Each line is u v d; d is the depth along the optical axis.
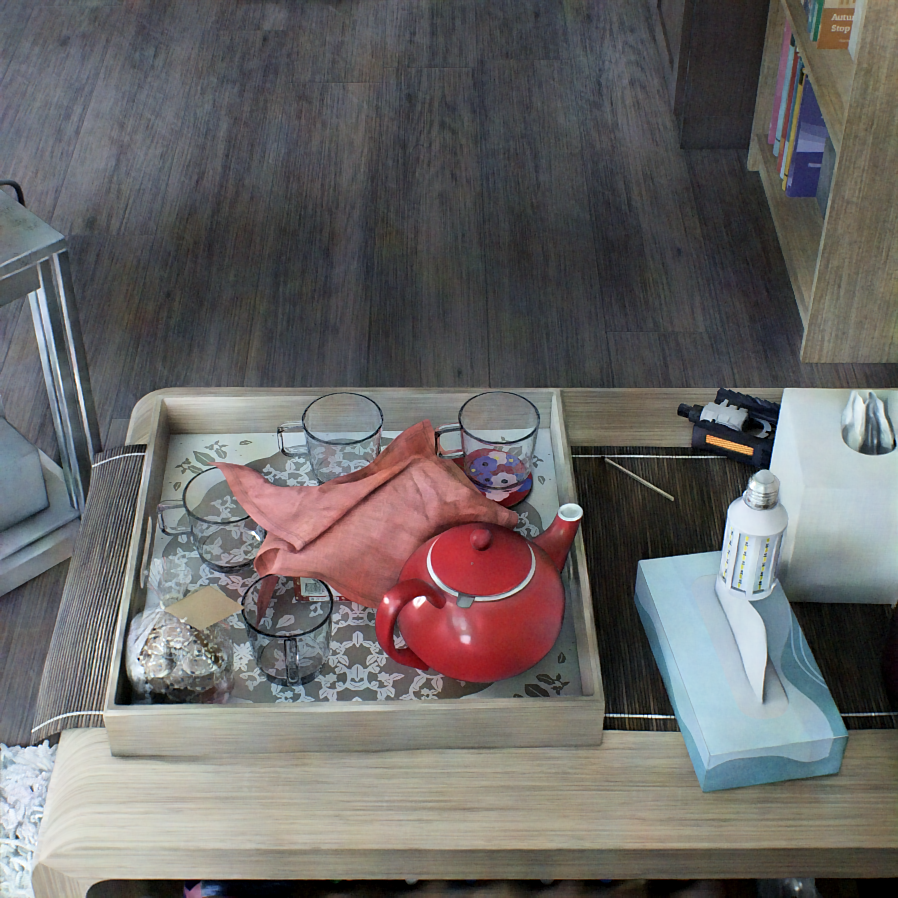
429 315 2.665
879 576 1.529
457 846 1.345
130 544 1.608
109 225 2.863
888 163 2.335
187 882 1.703
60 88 3.238
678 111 3.020
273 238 2.834
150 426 1.662
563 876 1.369
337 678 1.465
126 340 2.609
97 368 2.554
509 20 3.473
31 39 3.398
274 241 2.827
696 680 1.407
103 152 3.051
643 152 3.061
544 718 1.395
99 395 2.503
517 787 1.391
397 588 1.374
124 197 2.932
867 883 1.729
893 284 2.475
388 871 1.363
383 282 2.735
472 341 2.612
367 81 3.264
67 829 1.359
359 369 2.555
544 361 2.574
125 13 3.491
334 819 1.365
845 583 1.536
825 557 1.514
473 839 1.350
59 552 2.071
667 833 1.356
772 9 2.802
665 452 1.720
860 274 2.463
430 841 1.348
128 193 2.943
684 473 1.695
